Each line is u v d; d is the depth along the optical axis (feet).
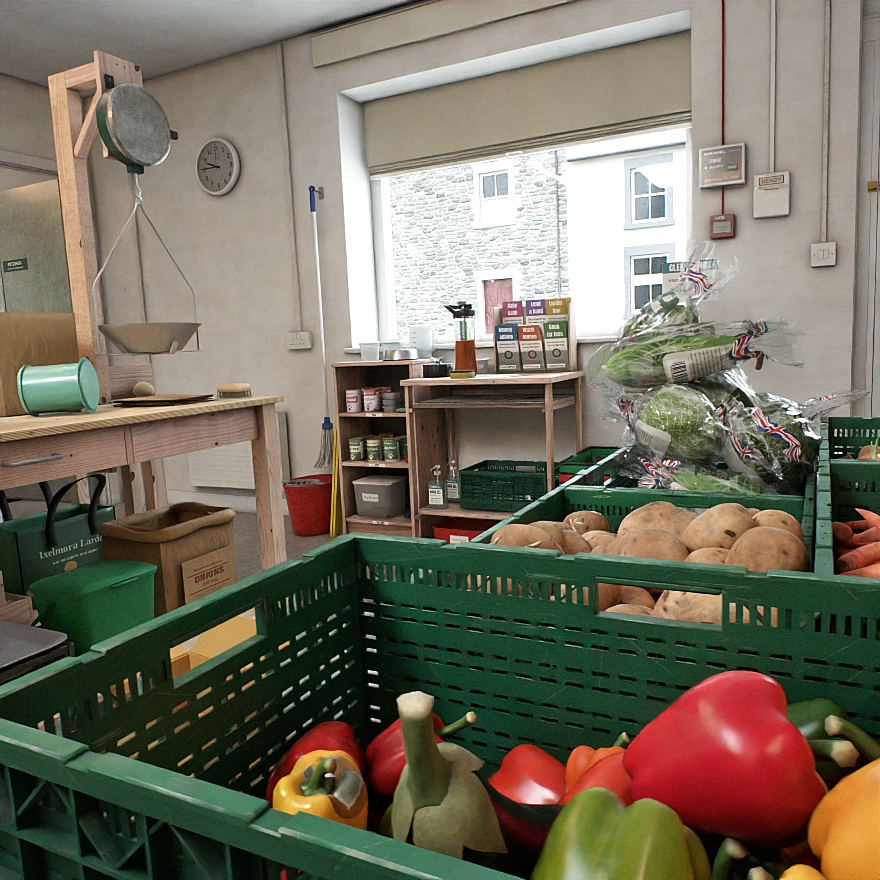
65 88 6.702
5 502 7.635
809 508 3.458
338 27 11.914
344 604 2.335
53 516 7.344
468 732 2.295
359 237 12.885
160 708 1.687
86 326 7.014
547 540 2.920
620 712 2.058
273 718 2.080
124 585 5.930
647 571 1.967
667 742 1.319
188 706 1.762
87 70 6.545
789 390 9.770
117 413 5.903
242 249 13.551
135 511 8.037
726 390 4.737
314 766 1.774
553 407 9.964
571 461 10.043
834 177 9.197
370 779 1.971
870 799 1.058
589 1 10.214
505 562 2.154
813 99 9.180
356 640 2.402
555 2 10.346
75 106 6.791
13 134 13.579
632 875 1.002
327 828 0.937
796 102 9.268
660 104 10.624
